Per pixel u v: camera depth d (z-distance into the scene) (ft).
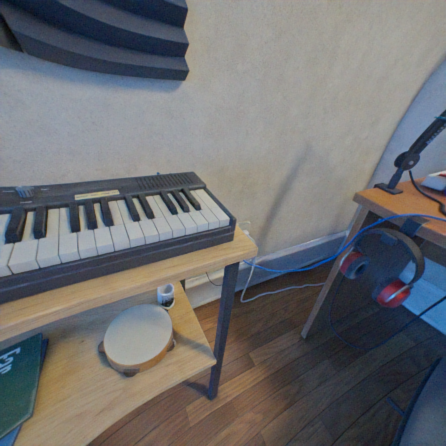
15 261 1.079
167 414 2.780
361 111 3.431
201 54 2.085
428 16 3.124
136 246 1.375
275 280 4.623
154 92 2.064
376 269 3.555
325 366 3.386
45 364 2.285
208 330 3.639
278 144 3.020
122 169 2.274
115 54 1.742
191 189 1.807
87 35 1.696
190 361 2.372
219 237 1.546
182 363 2.350
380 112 3.641
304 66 2.620
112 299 1.242
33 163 1.945
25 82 1.730
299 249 4.597
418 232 1.976
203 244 1.510
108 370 2.248
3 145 1.838
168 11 1.767
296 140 3.131
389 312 4.292
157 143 2.299
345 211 4.755
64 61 1.687
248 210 3.402
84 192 1.552
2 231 1.230
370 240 2.845
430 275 4.082
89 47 1.681
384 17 2.825
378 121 3.734
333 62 2.776
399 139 4.054
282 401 2.988
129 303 2.839
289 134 3.020
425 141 2.236
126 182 1.728
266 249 4.154
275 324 3.841
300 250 4.627
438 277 4.012
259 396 3.000
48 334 2.484
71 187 1.587
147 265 1.387
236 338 3.581
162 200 1.638
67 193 1.520
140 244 1.316
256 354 3.417
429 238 1.929
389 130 3.995
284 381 3.168
